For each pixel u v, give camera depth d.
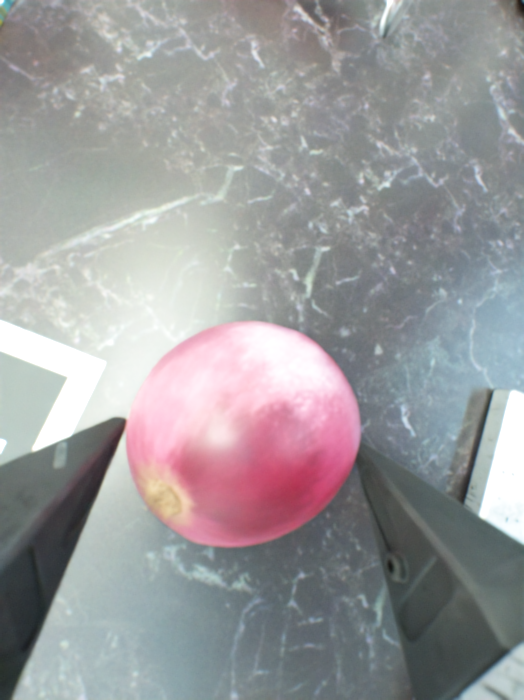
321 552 0.132
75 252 0.133
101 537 0.123
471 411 0.147
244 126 0.149
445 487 0.142
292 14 0.159
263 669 0.125
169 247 0.139
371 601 0.132
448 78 0.166
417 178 0.157
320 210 0.149
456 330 0.151
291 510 0.073
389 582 0.075
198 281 0.138
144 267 0.136
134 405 0.082
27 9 0.143
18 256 0.130
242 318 0.139
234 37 0.154
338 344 0.143
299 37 0.158
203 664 0.122
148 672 0.120
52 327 0.129
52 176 0.136
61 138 0.138
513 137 0.167
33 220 0.133
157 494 0.073
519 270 0.159
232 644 0.124
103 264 0.134
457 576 0.056
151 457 0.071
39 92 0.139
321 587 0.131
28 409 0.124
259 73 0.153
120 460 0.127
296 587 0.129
